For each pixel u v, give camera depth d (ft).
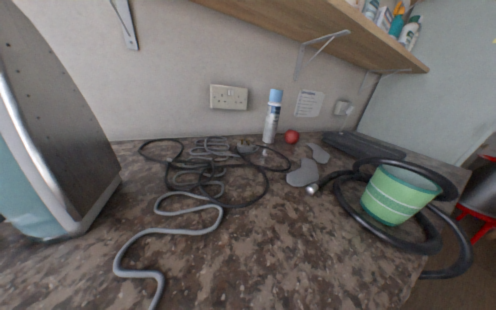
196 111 1.587
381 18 1.591
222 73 1.522
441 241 0.719
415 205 0.714
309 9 1.021
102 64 1.083
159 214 0.697
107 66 1.101
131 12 1.026
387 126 2.827
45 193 0.451
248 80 1.691
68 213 0.499
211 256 0.570
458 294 2.732
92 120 0.630
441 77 2.123
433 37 2.159
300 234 0.714
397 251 0.689
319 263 0.598
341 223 0.809
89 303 0.405
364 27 1.148
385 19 1.634
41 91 0.425
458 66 1.968
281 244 0.654
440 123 2.172
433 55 2.177
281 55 1.728
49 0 0.847
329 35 1.385
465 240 0.850
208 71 1.452
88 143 0.597
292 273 0.552
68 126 0.508
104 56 1.068
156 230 0.617
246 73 1.640
